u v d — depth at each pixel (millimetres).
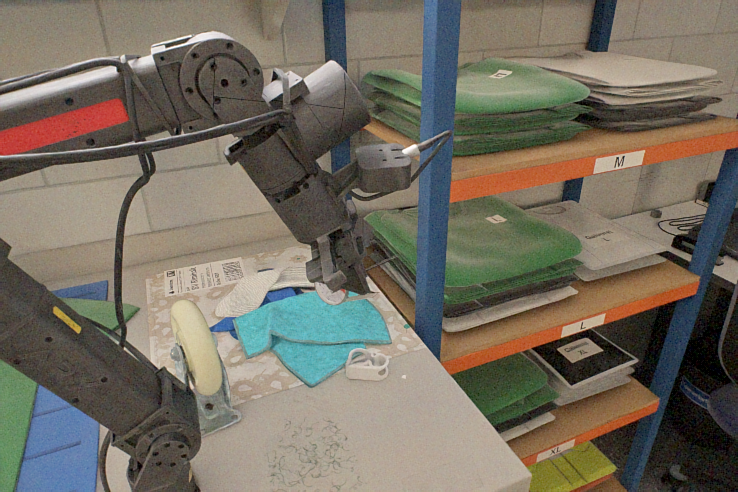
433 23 629
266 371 745
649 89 880
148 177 382
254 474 591
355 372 721
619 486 1469
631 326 1915
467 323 935
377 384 720
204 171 1031
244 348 777
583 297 1051
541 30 1209
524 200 1420
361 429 648
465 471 591
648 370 1952
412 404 685
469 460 605
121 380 455
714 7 1399
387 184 450
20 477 586
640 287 1082
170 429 490
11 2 799
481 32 1148
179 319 594
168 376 523
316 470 595
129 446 483
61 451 618
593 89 925
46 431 646
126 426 475
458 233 1065
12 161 261
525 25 1186
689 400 1678
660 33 1361
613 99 889
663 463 1654
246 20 945
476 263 936
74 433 642
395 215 1152
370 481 581
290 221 457
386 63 1089
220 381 607
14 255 951
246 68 378
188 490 546
